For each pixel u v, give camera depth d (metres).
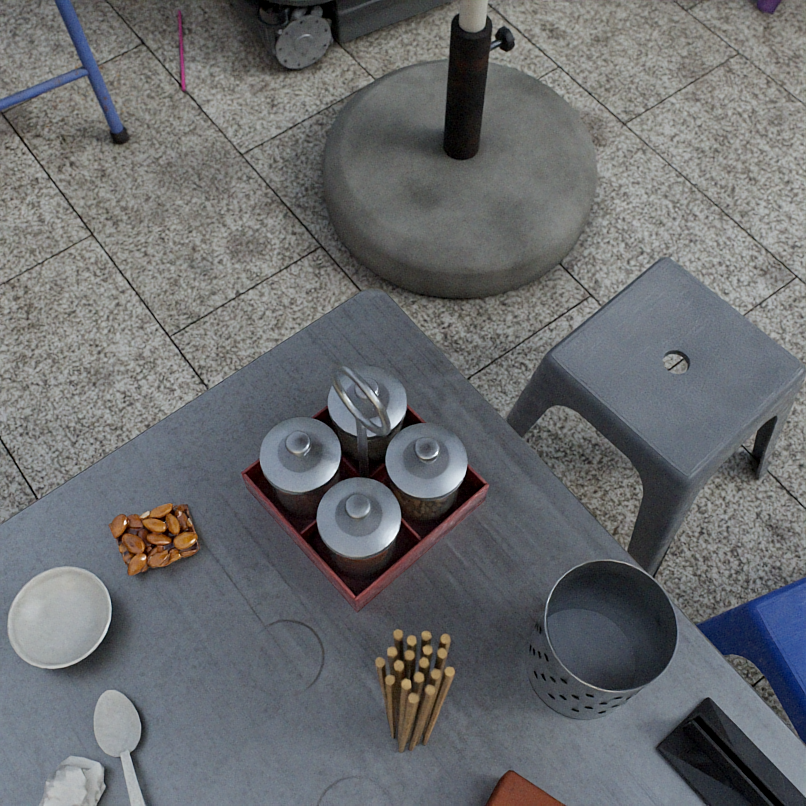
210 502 0.866
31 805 0.751
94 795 0.738
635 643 0.790
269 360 0.933
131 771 0.750
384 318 0.955
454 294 1.564
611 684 0.789
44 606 0.811
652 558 1.267
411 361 0.933
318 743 0.772
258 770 0.763
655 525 1.208
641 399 1.164
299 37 1.745
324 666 0.800
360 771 0.762
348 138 1.605
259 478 0.871
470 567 0.838
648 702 0.786
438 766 0.764
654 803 0.751
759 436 1.400
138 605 0.823
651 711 0.783
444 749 0.770
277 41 1.731
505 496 0.869
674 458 1.126
